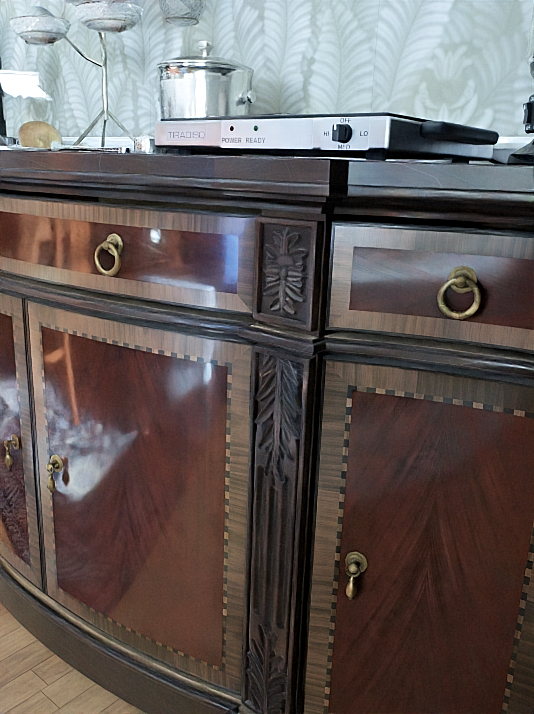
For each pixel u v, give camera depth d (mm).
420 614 724
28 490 1013
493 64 899
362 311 655
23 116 1634
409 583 719
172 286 752
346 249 642
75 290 860
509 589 671
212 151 901
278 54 1119
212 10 1191
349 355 686
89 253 806
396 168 583
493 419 638
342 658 771
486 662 703
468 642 708
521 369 605
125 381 822
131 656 942
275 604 769
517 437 631
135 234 760
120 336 809
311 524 735
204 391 766
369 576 733
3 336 971
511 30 876
